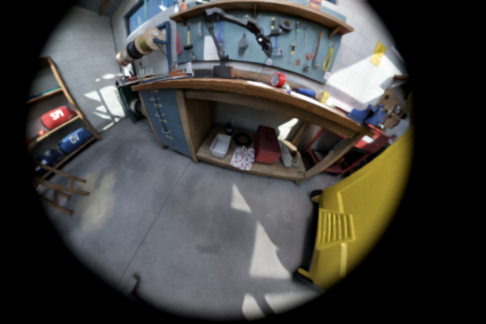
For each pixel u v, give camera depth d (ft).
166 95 1.671
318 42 1.015
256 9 1.149
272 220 1.484
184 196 2.064
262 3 0.891
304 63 1.652
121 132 4.000
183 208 1.766
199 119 2.866
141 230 0.976
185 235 1.188
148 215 1.354
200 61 2.795
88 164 1.664
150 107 2.115
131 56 2.243
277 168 2.392
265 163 2.582
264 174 2.425
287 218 1.433
